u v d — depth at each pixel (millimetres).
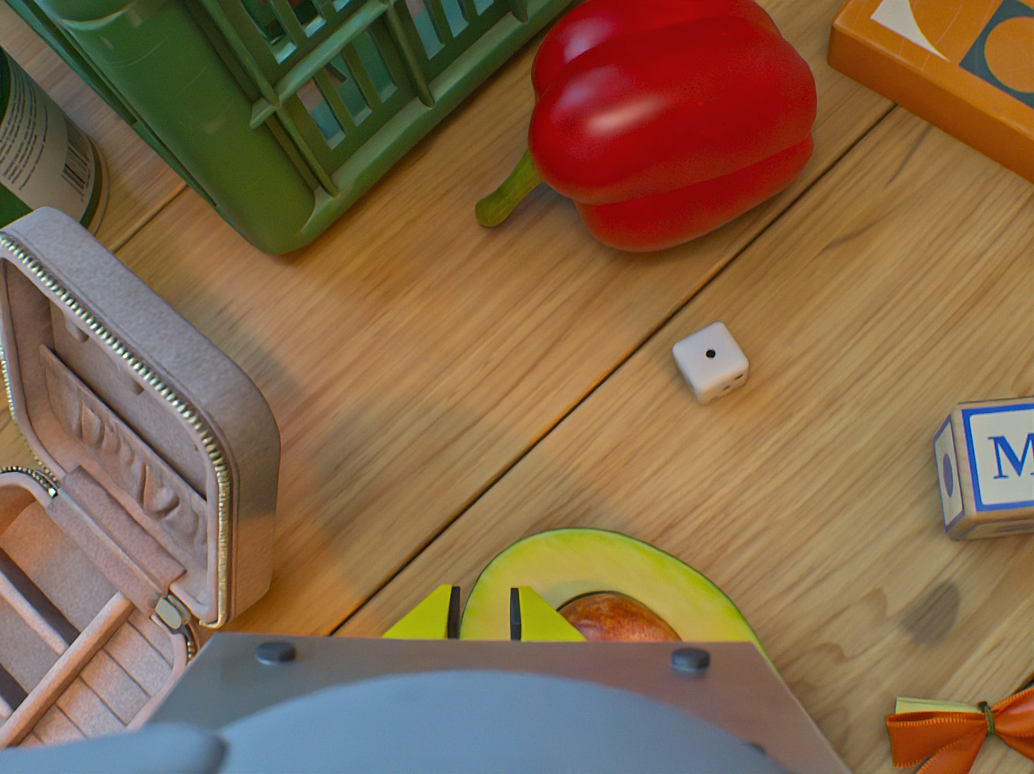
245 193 354
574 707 98
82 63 371
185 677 175
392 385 394
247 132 335
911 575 355
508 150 414
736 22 346
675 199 352
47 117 388
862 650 351
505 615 323
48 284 293
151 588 354
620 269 396
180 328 292
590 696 101
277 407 398
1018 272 378
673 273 393
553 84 344
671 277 393
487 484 382
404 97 393
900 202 390
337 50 338
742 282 389
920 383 372
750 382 379
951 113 383
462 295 400
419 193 413
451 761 84
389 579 378
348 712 97
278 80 339
